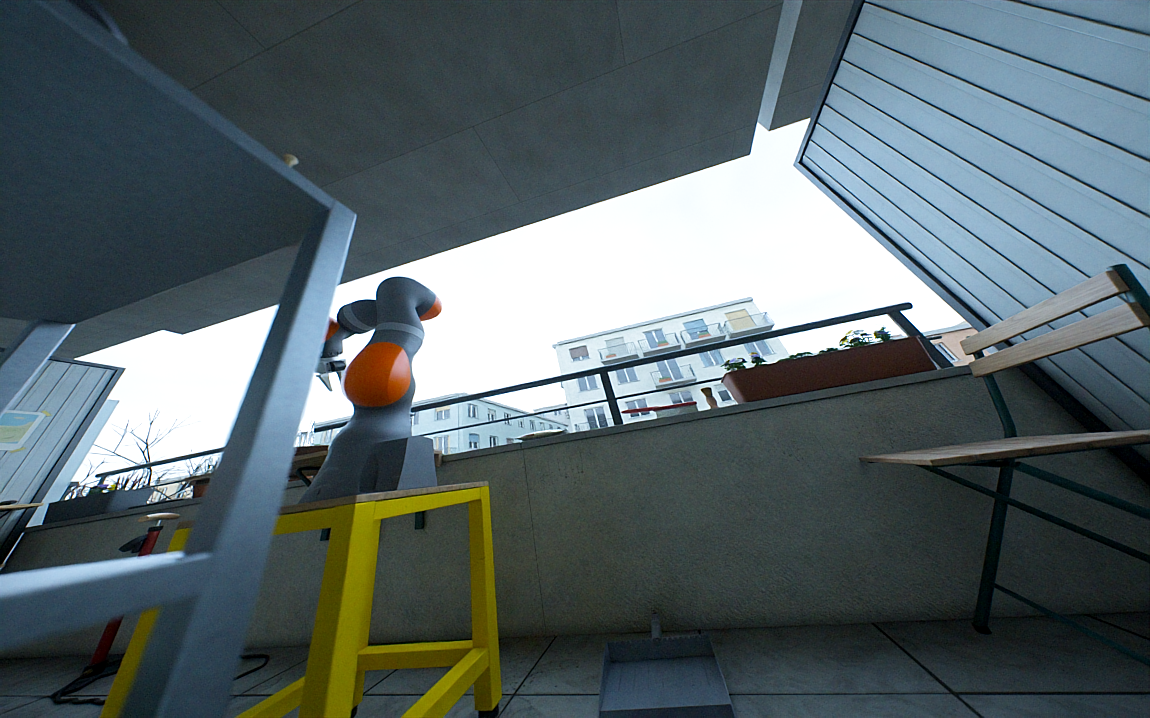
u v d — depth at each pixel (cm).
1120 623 63.8
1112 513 73.0
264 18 108.7
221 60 117.0
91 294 37.1
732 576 86.4
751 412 104.4
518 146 161.8
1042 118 67.5
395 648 72.6
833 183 129.1
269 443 19.2
